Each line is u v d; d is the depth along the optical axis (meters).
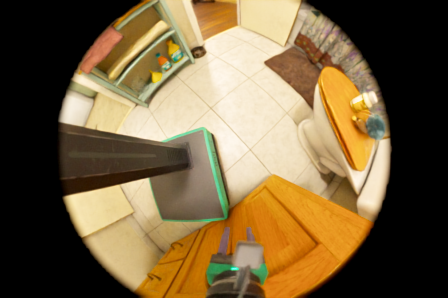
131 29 0.227
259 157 0.654
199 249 0.323
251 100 0.676
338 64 0.378
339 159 0.281
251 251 0.059
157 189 0.464
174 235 0.695
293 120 0.637
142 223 0.741
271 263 0.114
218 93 0.704
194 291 0.108
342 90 0.201
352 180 0.228
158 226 0.716
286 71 0.635
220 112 0.695
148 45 0.367
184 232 0.686
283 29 0.470
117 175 0.119
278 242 0.151
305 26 0.332
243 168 0.662
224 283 0.055
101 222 0.350
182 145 0.436
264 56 0.679
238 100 0.686
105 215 0.426
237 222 0.350
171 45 0.492
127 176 0.144
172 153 0.321
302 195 0.215
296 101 0.637
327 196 0.507
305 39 0.460
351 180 0.235
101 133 0.100
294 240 0.128
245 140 0.669
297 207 0.197
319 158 0.561
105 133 0.109
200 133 0.449
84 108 0.848
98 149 0.087
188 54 0.622
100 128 0.915
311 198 0.196
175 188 0.452
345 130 0.201
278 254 0.123
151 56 0.535
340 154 0.258
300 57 0.623
